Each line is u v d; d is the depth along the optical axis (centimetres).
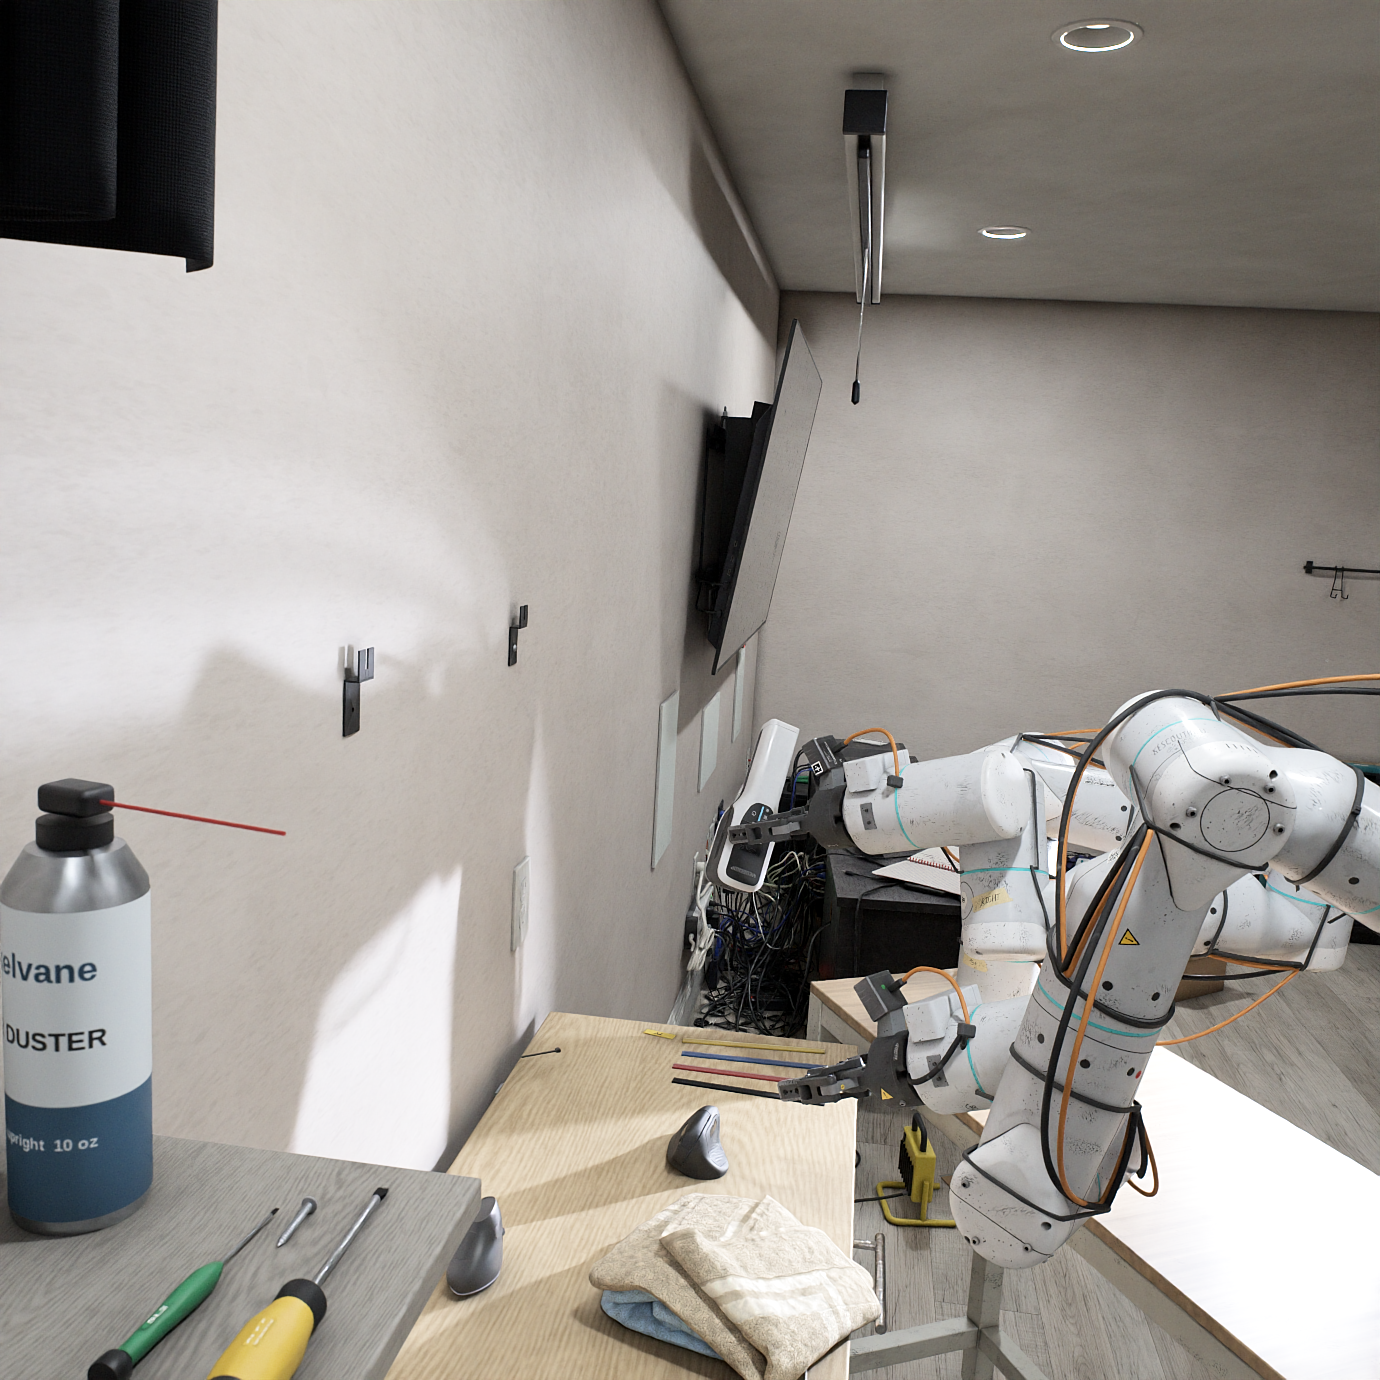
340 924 110.8
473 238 131.9
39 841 58.8
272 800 95.9
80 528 70.0
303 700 100.0
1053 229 372.6
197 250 55.9
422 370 120.3
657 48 220.9
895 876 315.7
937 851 344.1
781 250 427.0
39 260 64.8
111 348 71.5
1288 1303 120.6
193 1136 87.7
